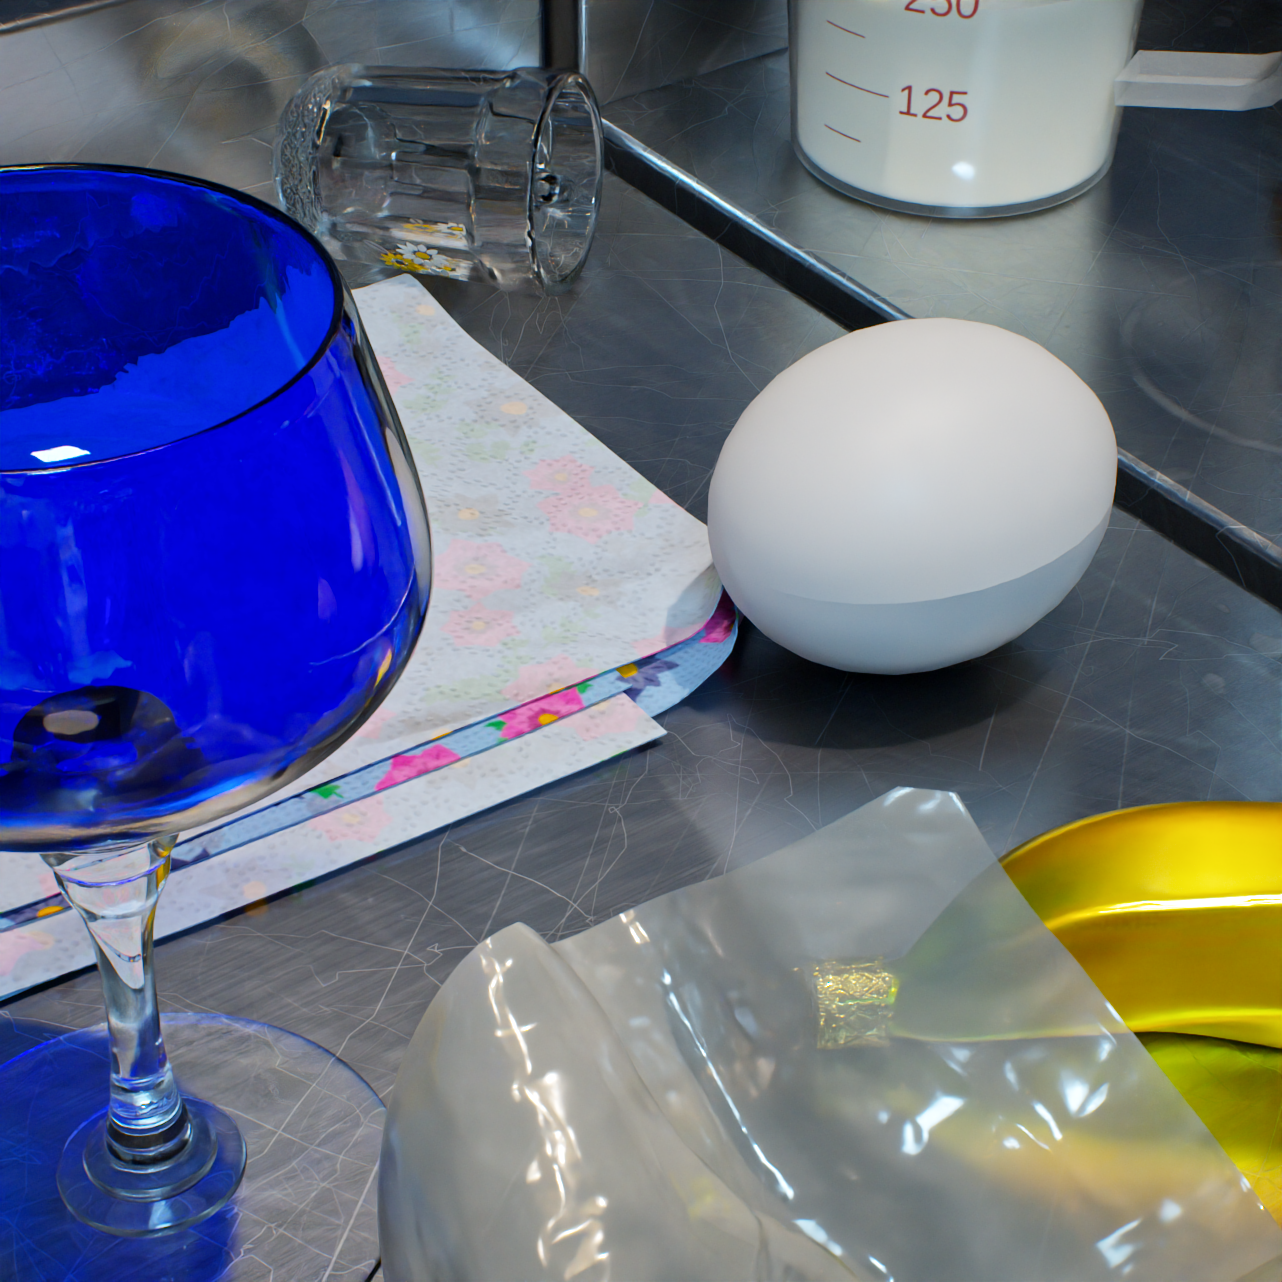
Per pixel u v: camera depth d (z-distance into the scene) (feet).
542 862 1.522
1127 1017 1.366
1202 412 1.903
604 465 1.827
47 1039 1.410
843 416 1.539
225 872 1.502
